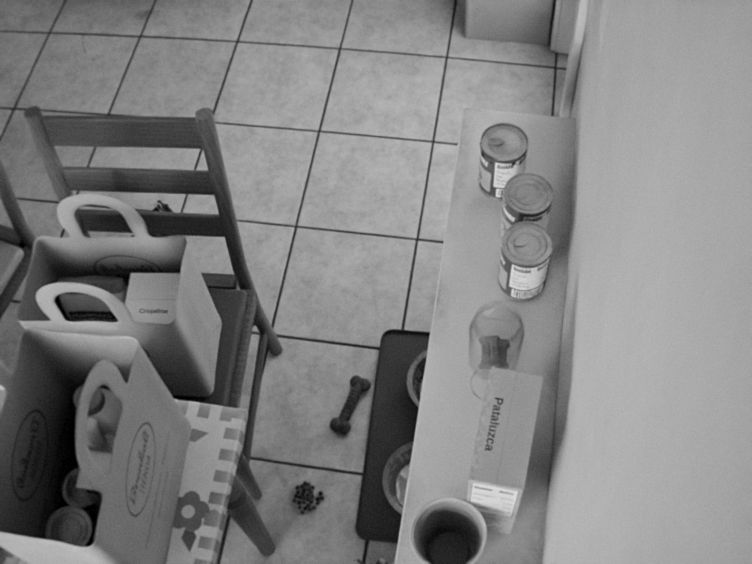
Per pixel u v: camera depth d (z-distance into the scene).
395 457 2.251
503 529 1.279
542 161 1.607
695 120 0.542
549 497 1.289
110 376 1.196
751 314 0.377
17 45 3.104
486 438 1.143
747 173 0.407
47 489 1.409
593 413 0.902
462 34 3.005
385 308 2.523
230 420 1.582
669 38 0.664
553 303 1.471
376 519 2.235
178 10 3.133
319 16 3.078
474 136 1.641
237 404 1.940
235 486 1.743
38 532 1.377
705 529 0.406
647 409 0.602
